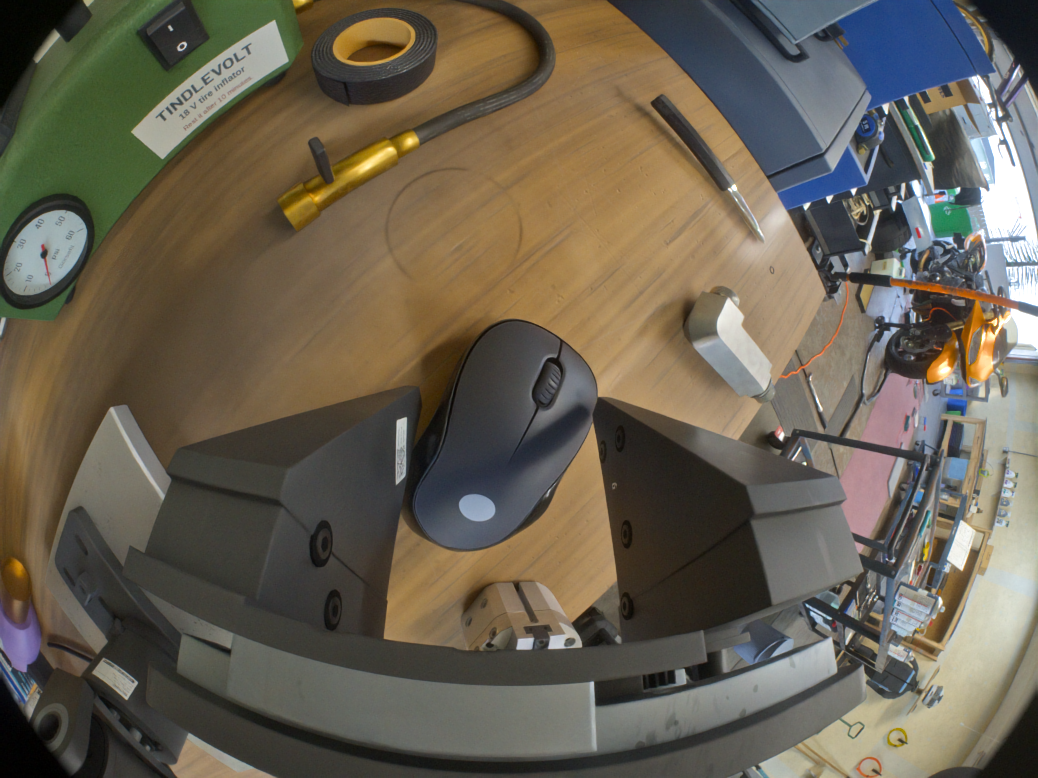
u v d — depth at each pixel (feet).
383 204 0.447
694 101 0.575
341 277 0.442
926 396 7.719
